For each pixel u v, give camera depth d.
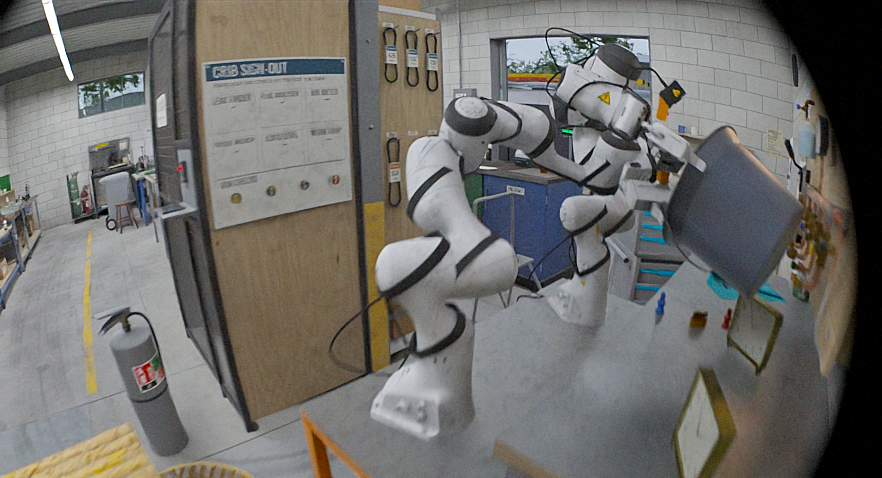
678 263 1.737
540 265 3.074
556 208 3.005
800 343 0.701
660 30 3.284
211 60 1.289
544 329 1.204
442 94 2.028
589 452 0.555
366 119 1.768
